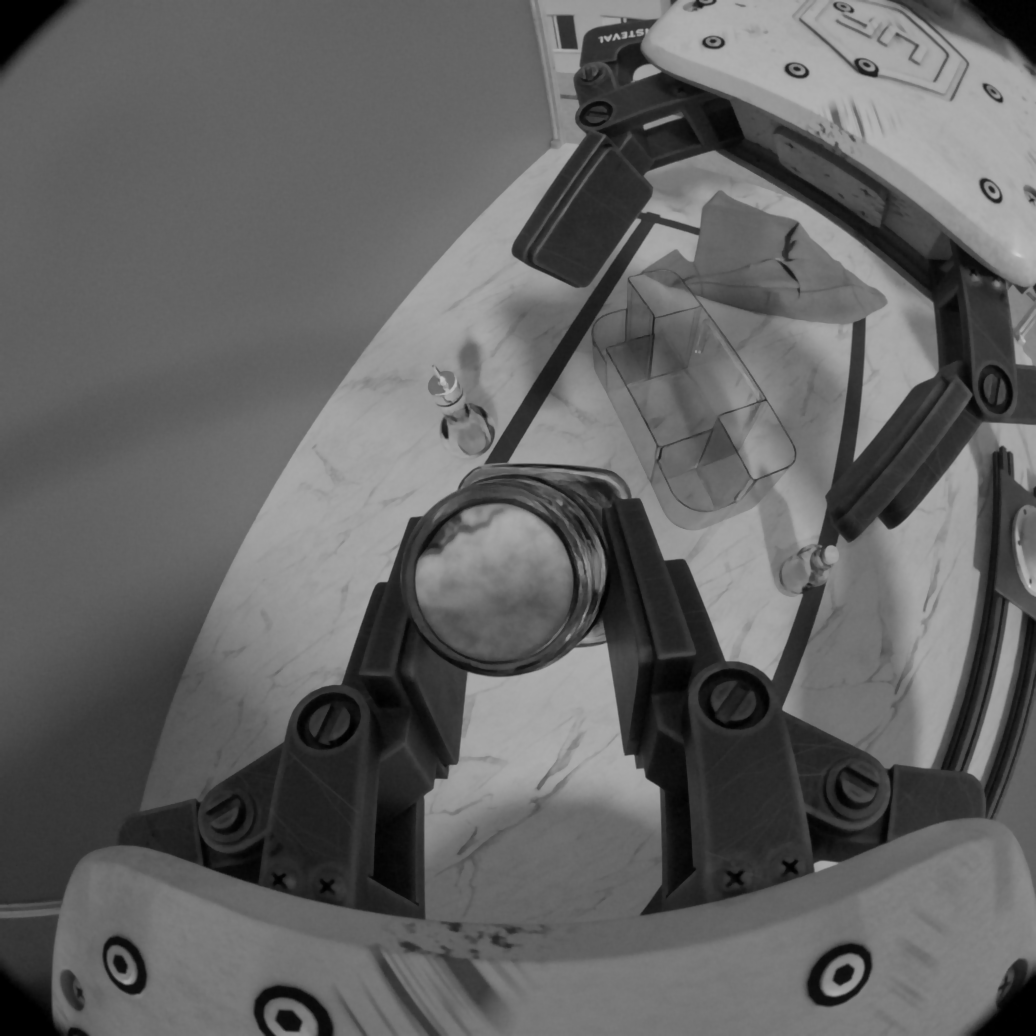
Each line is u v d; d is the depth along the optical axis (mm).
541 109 650
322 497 545
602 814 383
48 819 258
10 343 174
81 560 318
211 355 394
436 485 524
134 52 107
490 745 423
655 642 56
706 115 75
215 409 430
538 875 369
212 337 385
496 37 439
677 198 641
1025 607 307
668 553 457
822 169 65
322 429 580
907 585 394
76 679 327
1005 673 318
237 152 285
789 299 537
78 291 220
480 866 380
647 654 57
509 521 53
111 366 288
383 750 55
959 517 399
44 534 267
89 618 339
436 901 369
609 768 398
